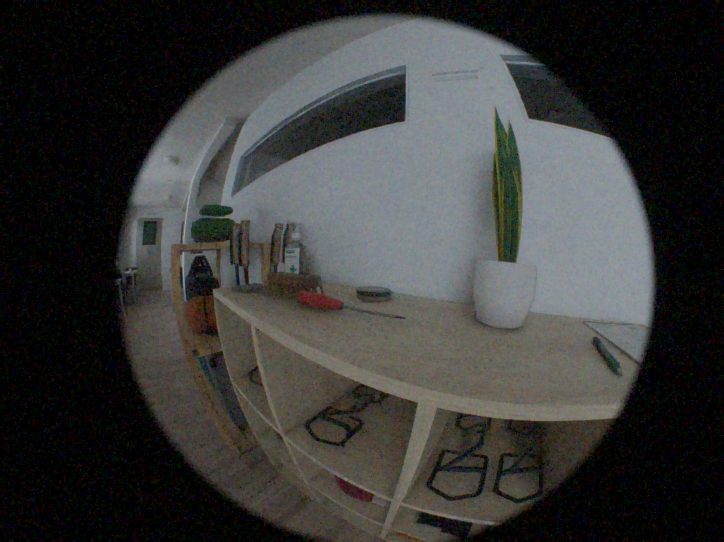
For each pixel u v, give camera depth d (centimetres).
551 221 35.5
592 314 30.6
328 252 67.9
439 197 49.0
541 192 35.6
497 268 27.9
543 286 38.4
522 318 27.7
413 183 51.8
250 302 35.1
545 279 38.0
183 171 167.6
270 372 30.8
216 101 73.2
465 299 48.5
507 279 26.9
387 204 56.1
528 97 72.5
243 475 45.5
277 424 32.1
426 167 49.5
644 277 19.2
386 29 43.4
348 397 51.0
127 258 193.9
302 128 132.8
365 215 59.8
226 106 86.3
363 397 48.6
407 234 54.2
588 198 28.2
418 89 45.7
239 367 48.5
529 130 32.9
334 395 47.9
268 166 161.9
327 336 24.6
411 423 41.4
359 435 36.5
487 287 29.4
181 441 41.8
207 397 51.0
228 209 77.0
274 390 31.3
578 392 9.8
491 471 22.2
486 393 13.5
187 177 193.6
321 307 34.4
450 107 42.5
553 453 17.9
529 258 39.7
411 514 26.6
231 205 117.0
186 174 181.8
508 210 29.6
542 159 33.4
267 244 81.1
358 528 33.7
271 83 80.8
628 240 22.1
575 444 13.3
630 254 22.1
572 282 34.0
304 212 72.7
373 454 30.8
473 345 23.4
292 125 90.6
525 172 36.8
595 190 26.3
